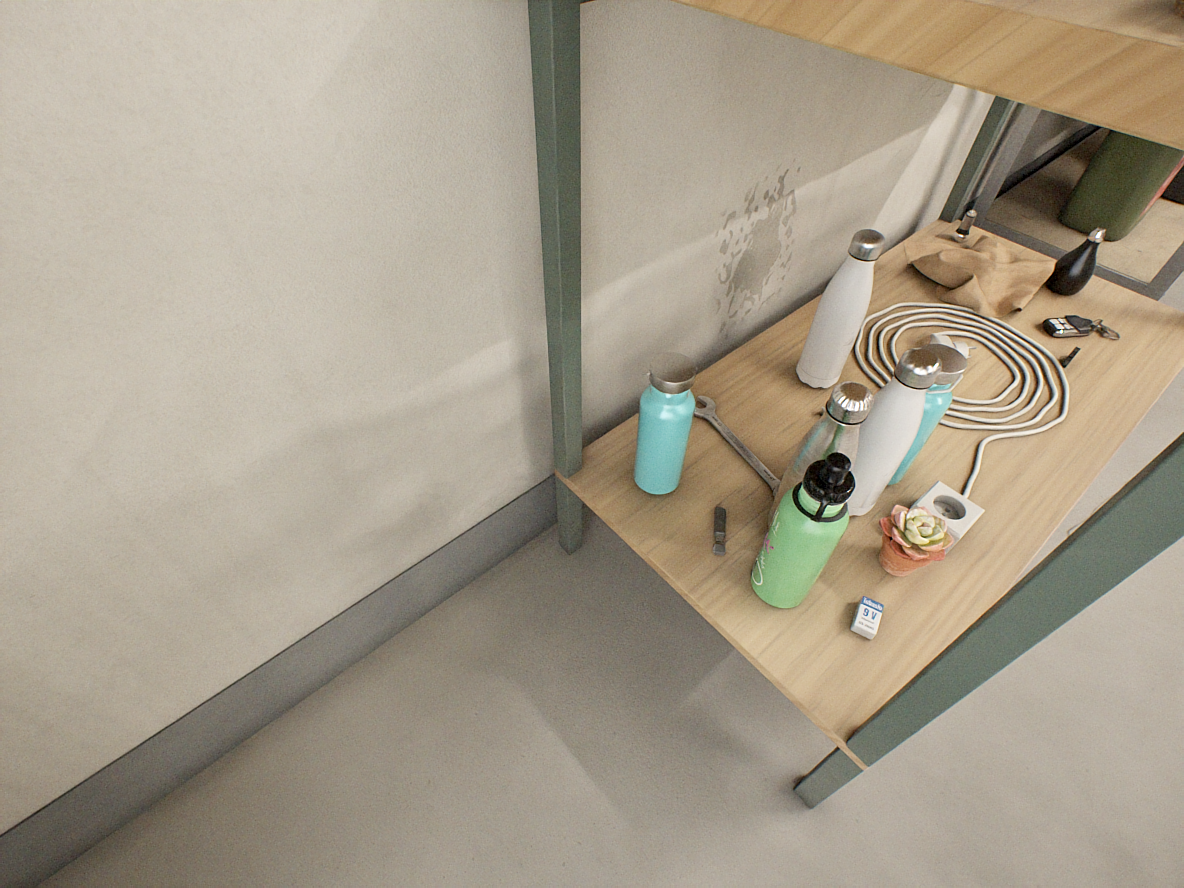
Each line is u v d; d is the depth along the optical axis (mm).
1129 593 1008
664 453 793
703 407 988
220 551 640
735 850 774
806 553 659
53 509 501
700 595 770
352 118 478
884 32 270
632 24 597
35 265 402
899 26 265
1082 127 1891
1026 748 853
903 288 1204
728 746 854
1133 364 1057
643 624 973
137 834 785
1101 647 948
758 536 827
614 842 780
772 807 805
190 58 393
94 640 601
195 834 785
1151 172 1372
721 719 878
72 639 584
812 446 691
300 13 417
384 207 538
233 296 497
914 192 1310
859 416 638
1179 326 1126
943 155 1297
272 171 463
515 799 811
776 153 886
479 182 587
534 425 882
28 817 677
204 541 619
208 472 576
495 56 525
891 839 782
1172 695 900
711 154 791
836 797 813
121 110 385
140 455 523
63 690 611
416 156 530
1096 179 1448
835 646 726
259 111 434
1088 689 906
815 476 615
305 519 693
